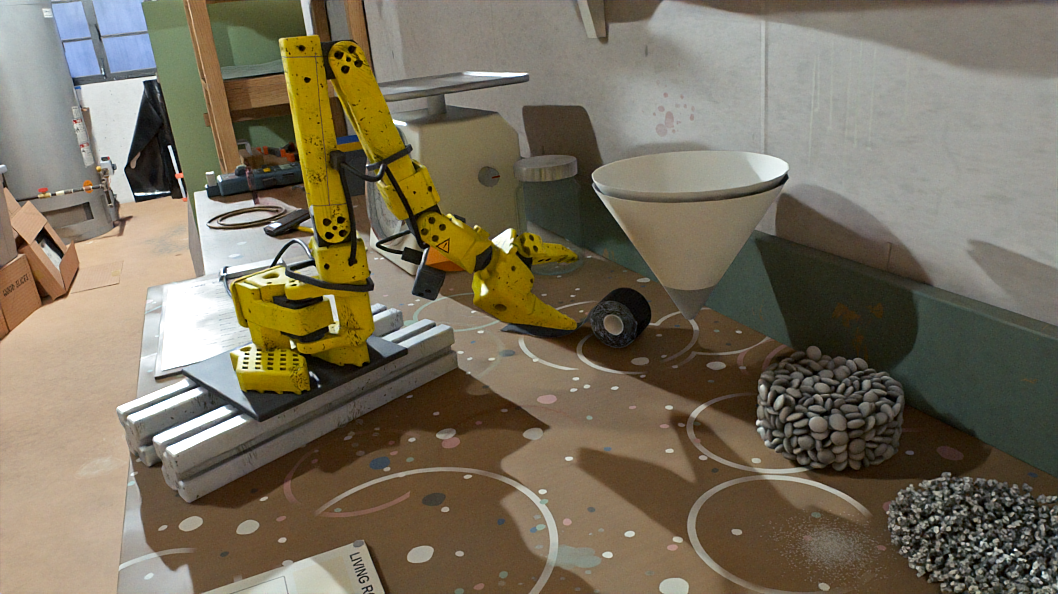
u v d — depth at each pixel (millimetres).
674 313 751
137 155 5937
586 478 503
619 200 543
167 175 5882
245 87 1820
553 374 651
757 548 423
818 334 618
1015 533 396
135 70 5795
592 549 436
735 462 503
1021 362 457
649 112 810
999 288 483
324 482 527
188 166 2317
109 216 5098
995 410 481
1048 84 425
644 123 824
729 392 592
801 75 598
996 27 445
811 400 486
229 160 1819
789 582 396
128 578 448
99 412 2502
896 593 381
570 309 787
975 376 489
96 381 2744
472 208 937
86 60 5649
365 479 526
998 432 483
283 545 466
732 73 673
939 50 483
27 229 3742
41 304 3669
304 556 454
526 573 423
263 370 561
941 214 510
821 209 612
